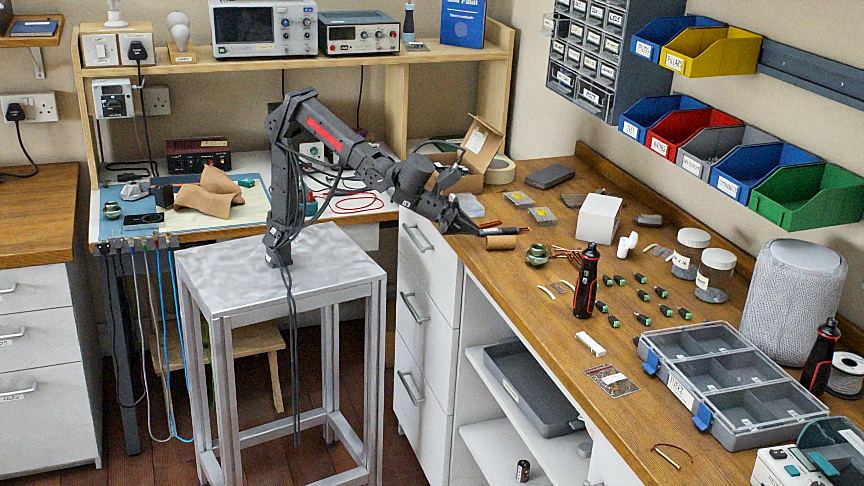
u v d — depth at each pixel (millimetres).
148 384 2757
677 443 1235
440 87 2900
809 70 1523
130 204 2297
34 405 2209
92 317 2651
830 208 1401
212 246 2054
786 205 1490
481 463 1944
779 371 1420
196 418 2213
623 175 2135
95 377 2510
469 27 2636
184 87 2596
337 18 2502
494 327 1964
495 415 2093
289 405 2691
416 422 2315
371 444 2183
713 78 1784
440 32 2685
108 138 2584
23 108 2423
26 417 2217
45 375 2182
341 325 3143
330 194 1776
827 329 1285
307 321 3117
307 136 2506
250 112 2704
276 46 2387
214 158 2518
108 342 2873
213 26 2307
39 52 2404
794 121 1576
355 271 1970
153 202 2316
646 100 1843
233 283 1891
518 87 2702
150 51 2265
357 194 2439
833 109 1484
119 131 2587
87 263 2738
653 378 1384
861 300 1472
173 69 2304
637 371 1401
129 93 2246
